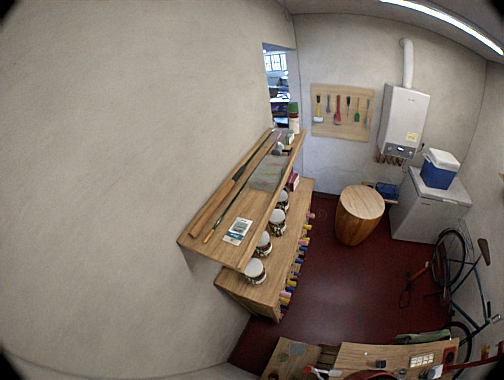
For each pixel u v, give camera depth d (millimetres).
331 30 1062
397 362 355
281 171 569
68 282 163
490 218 484
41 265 115
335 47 1167
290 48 1181
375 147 1638
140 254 341
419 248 1434
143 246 349
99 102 205
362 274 1481
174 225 443
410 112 1005
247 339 1205
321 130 1820
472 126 733
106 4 112
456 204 908
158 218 389
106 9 120
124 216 299
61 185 167
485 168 606
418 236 1421
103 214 252
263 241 660
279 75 6346
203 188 539
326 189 2348
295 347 875
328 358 840
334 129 1740
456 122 873
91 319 188
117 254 282
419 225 1336
